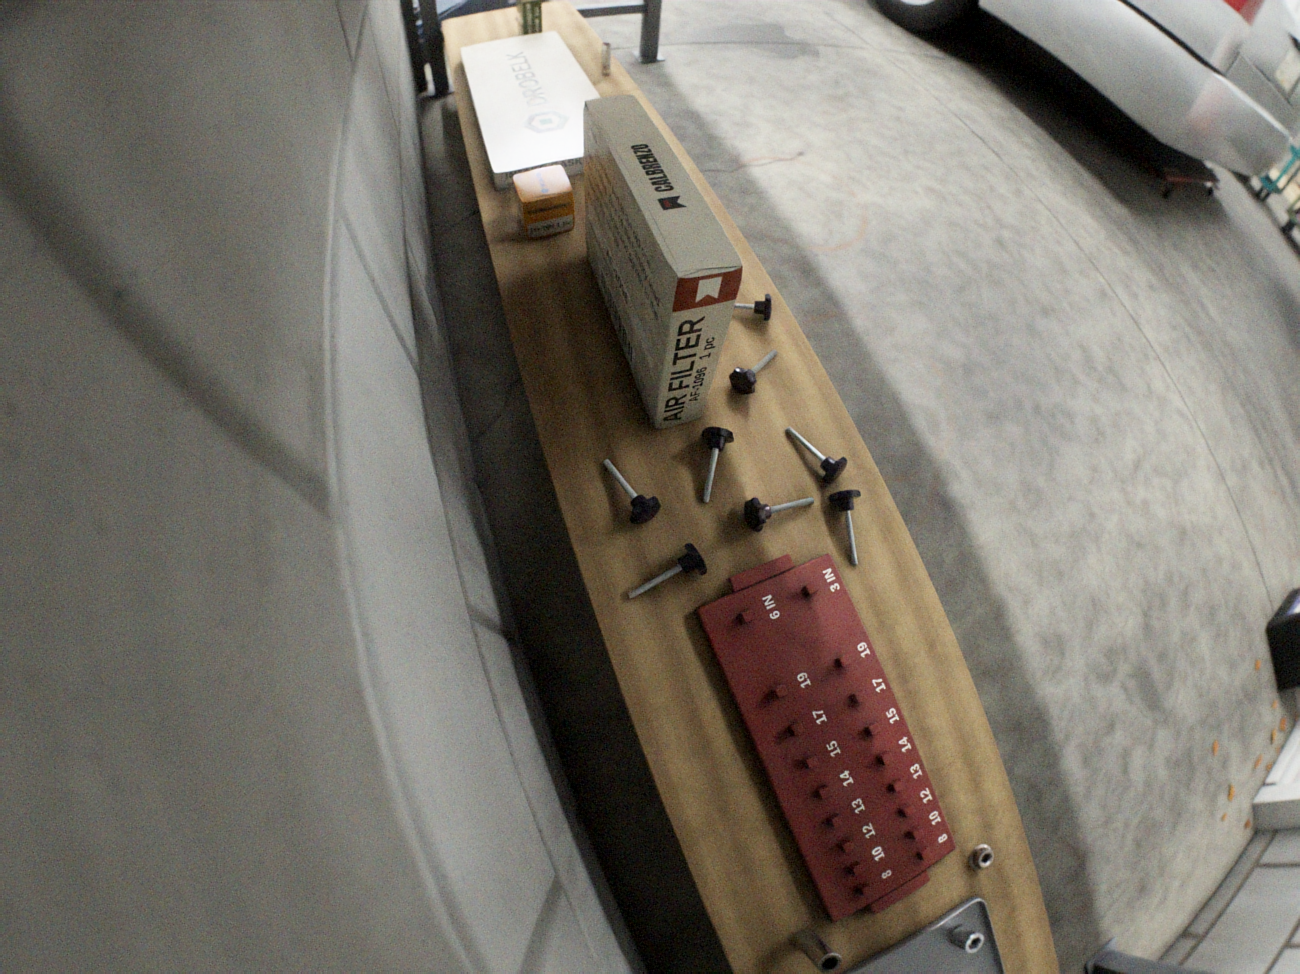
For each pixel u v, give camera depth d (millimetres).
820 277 898
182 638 76
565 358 565
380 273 366
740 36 1361
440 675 247
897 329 861
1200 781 513
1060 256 1025
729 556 485
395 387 343
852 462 534
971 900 333
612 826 526
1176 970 245
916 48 1512
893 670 444
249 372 135
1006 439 783
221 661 86
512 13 991
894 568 487
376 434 269
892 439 767
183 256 102
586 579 468
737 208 962
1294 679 528
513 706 404
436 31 971
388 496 261
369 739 142
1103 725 579
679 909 482
